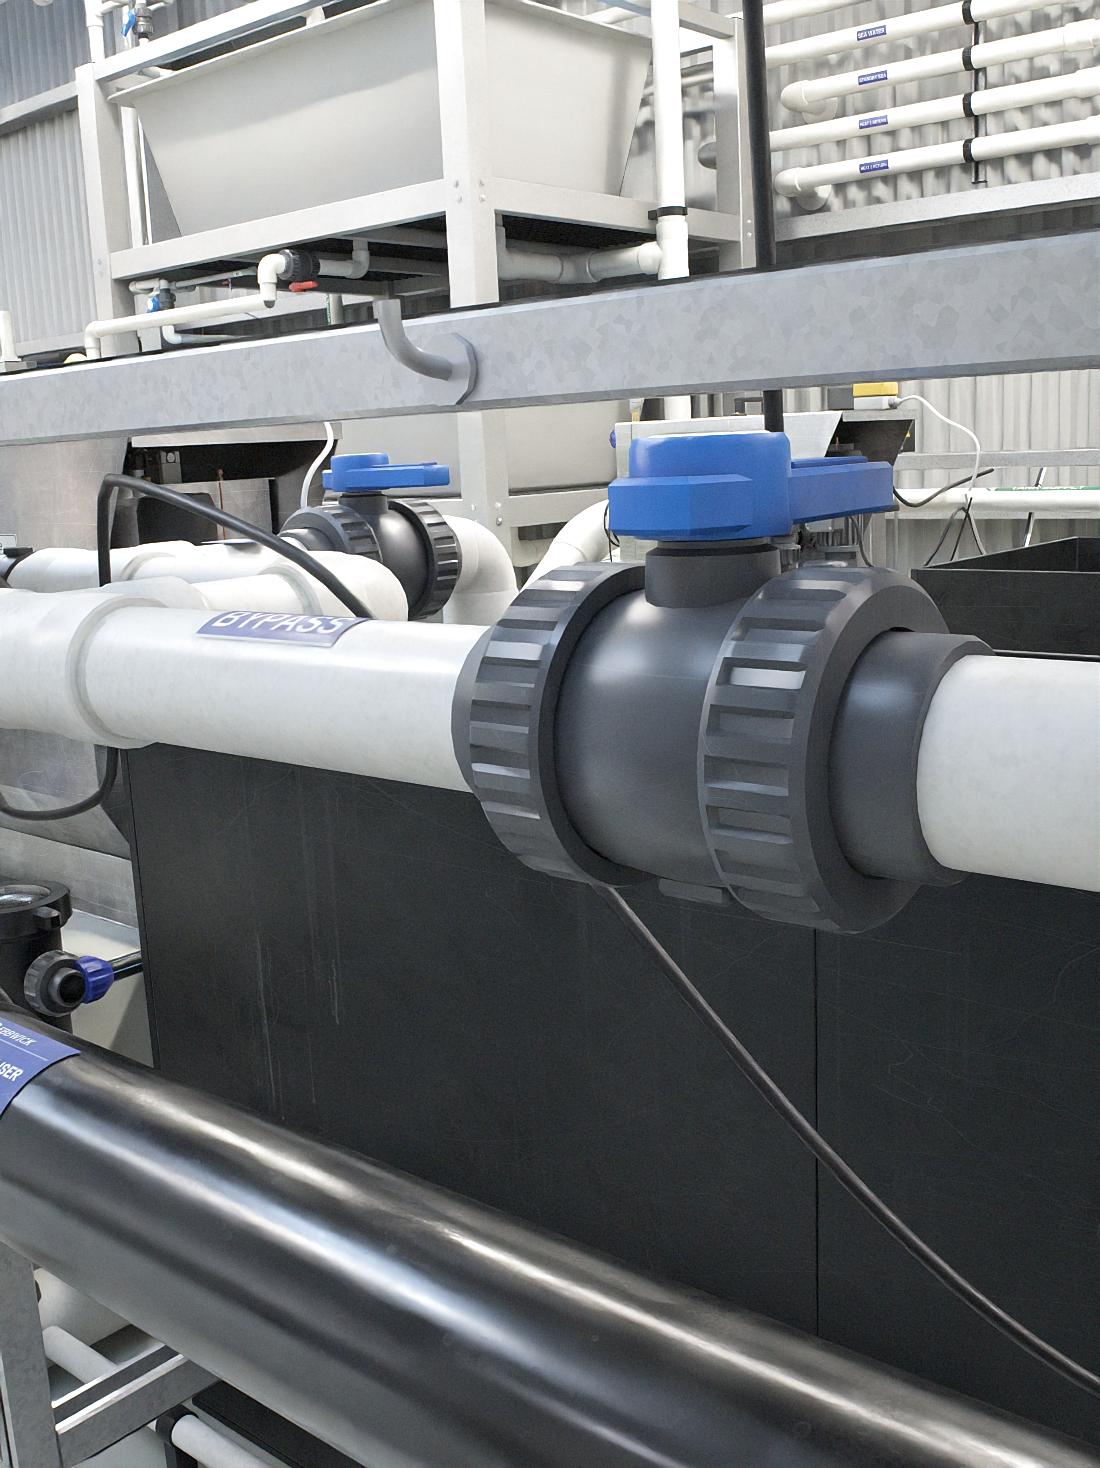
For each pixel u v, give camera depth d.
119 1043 1.871
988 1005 0.922
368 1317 0.565
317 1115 1.410
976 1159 0.947
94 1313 1.730
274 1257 0.606
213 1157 0.664
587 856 0.466
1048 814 0.364
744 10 1.744
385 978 1.306
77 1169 0.698
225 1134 0.680
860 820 0.396
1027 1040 0.908
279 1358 0.590
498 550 1.332
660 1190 1.134
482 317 0.622
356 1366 0.561
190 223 4.553
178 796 1.467
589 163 4.188
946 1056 0.948
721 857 0.412
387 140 3.923
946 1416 0.459
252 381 0.727
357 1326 0.566
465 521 1.319
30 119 7.422
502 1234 0.582
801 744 0.386
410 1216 0.599
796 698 0.387
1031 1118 0.916
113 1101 0.725
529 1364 0.519
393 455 4.134
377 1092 1.343
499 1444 0.512
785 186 4.476
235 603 0.766
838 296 0.513
